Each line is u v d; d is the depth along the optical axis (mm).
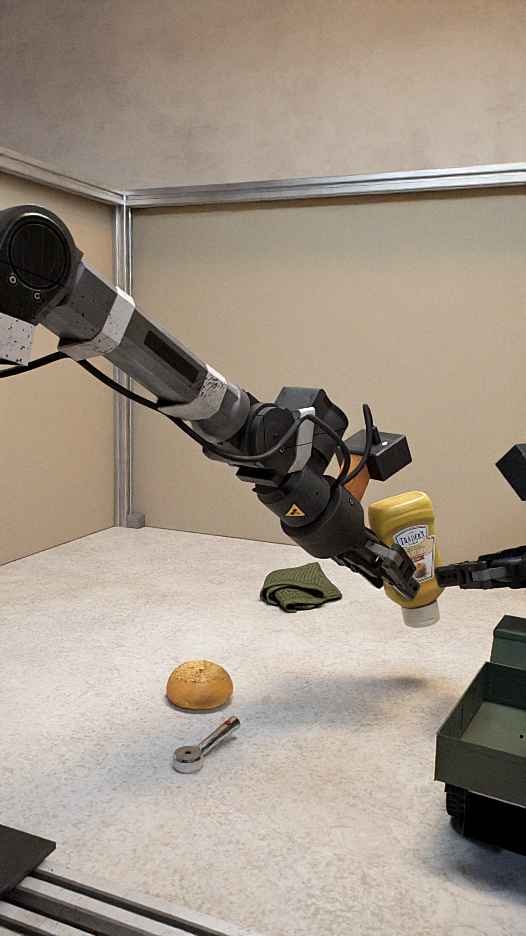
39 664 937
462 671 945
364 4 1412
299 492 739
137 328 575
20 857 531
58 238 497
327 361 1455
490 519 1373
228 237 1502
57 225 495
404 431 1414
